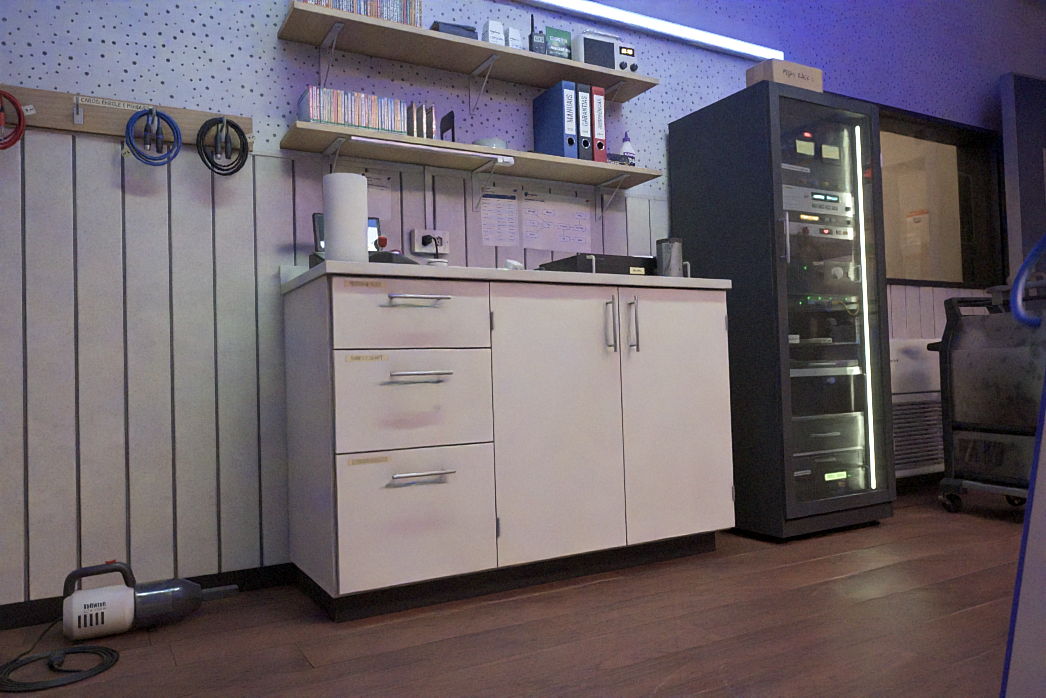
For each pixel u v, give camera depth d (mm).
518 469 2076
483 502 2019
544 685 1474
